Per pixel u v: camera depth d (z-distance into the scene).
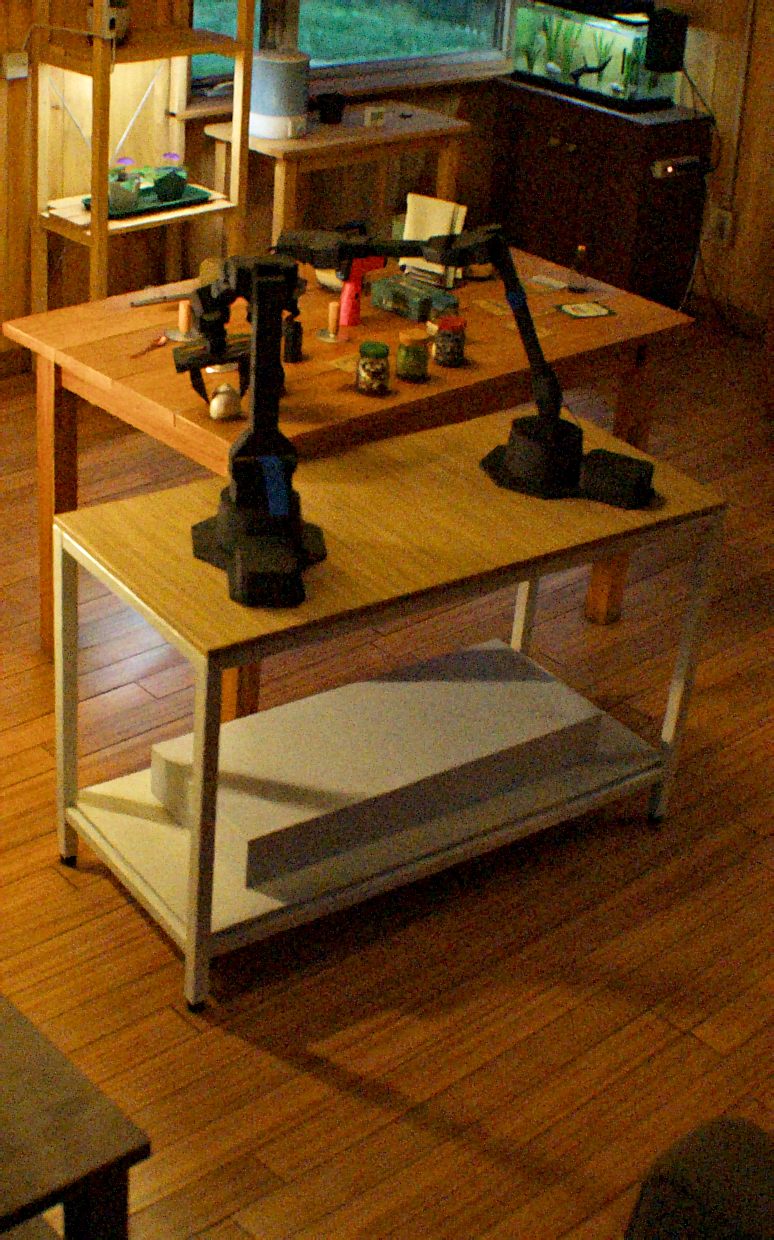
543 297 3.622
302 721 3.062
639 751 3.189
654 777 3.160
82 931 2.926
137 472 4.513
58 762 2.982
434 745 3.008
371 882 2.857
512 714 3.102
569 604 3.981
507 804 3.032
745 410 5.075
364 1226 2.367
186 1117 2.552
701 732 3.524
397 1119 2.558
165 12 4.859
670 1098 2.596
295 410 3.025
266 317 2.511
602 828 3.226
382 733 3.036
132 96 4.920
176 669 3.675
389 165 5.512
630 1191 2.423
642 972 2.864
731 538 4.315
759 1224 1.630
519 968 2.872
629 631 3.881
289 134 4.920
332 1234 2.353
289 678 3.661
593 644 3.824
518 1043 2.712
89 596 3.935
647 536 2.827
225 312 2.871
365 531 2.747
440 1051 2.692
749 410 5.078
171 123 5.005
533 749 3.048
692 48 5.465
